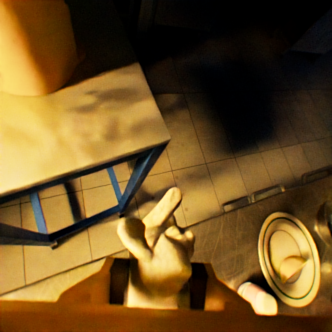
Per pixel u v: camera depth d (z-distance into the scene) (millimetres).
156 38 1727
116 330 60
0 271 875
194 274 106
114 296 103
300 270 363
